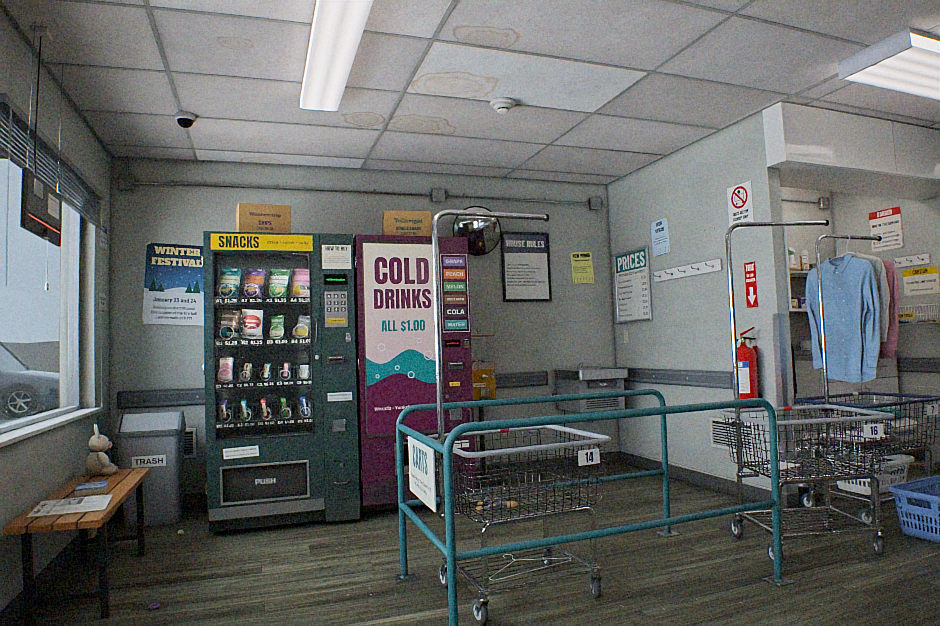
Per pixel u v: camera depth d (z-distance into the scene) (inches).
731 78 127.93
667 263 183.79
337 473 145.62
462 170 192.36
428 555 122.07
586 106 142.55
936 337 181.80
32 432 99.98
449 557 81.44
